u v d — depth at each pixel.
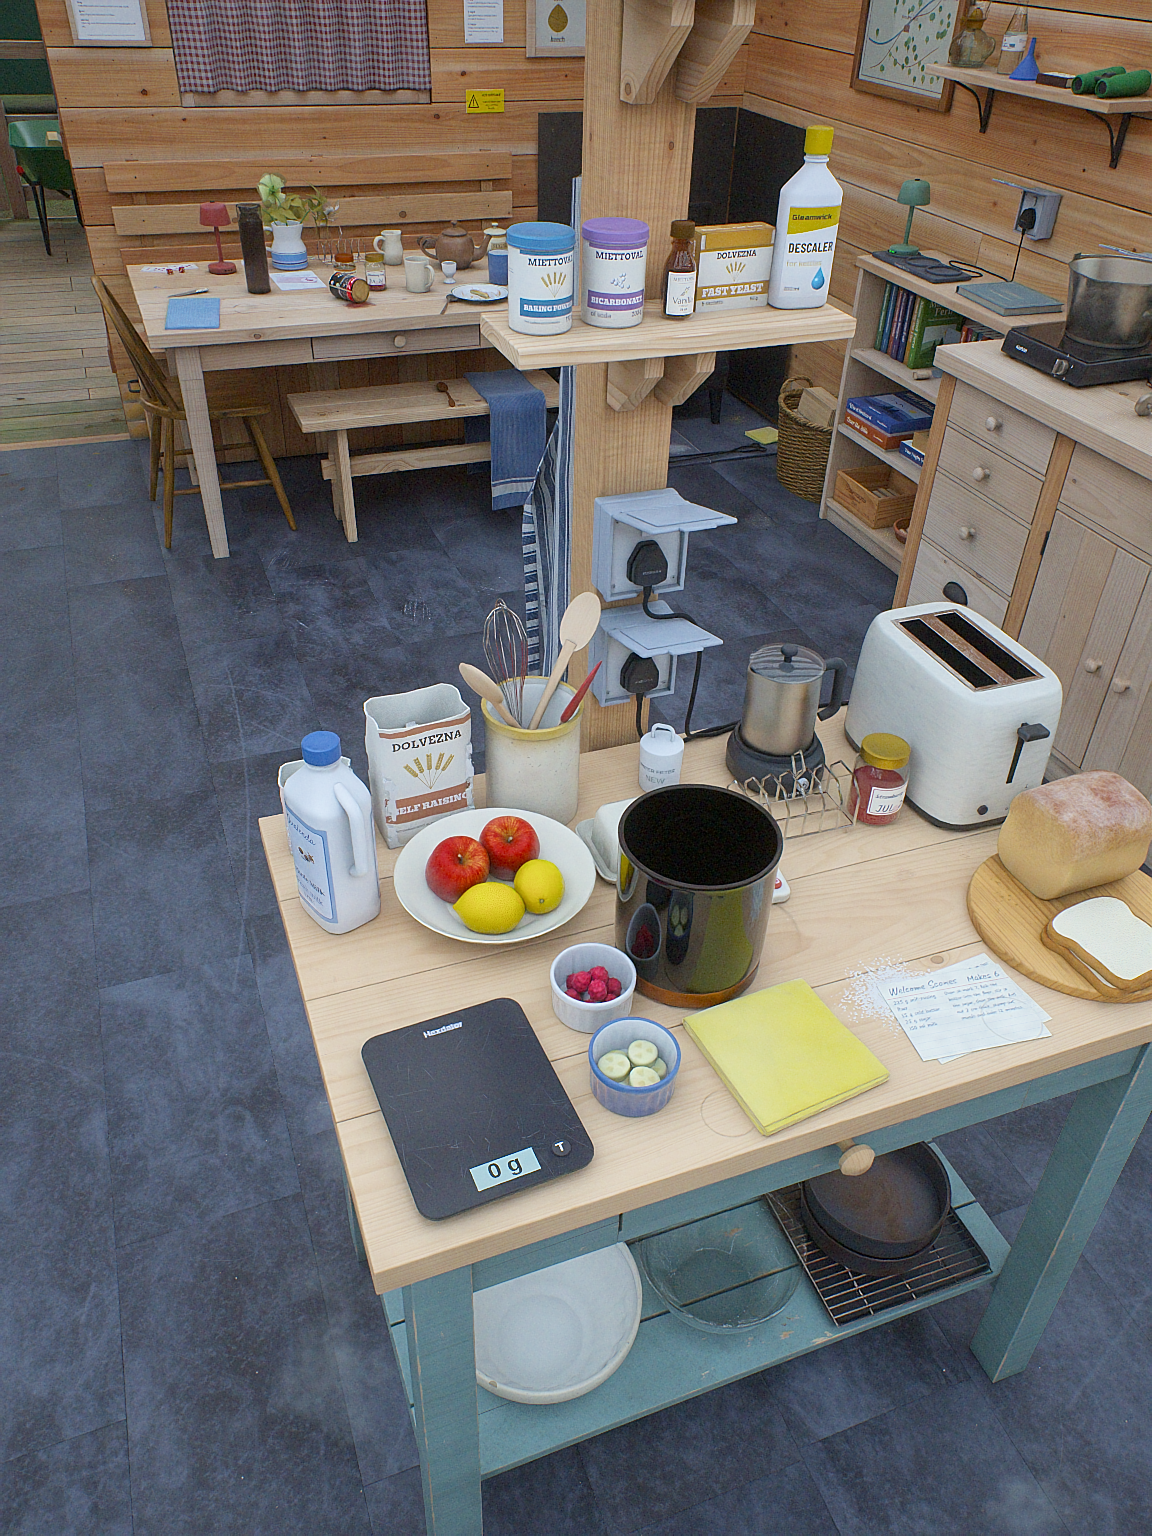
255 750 3.095
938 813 1.496
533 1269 1.179
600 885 1.407
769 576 3.971
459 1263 1.046
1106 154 3.219
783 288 1.266
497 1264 1.150
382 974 1.282
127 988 2.422
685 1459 1.729
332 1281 1.929
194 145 4.265
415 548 4.067
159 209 4.305
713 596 3.847
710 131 4.853
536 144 4.670
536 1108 1.125
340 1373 1.813
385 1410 1.771
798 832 1.497
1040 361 2.910
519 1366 1.616
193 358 3.573
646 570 1.423
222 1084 2.236
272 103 4.302
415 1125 1.106
